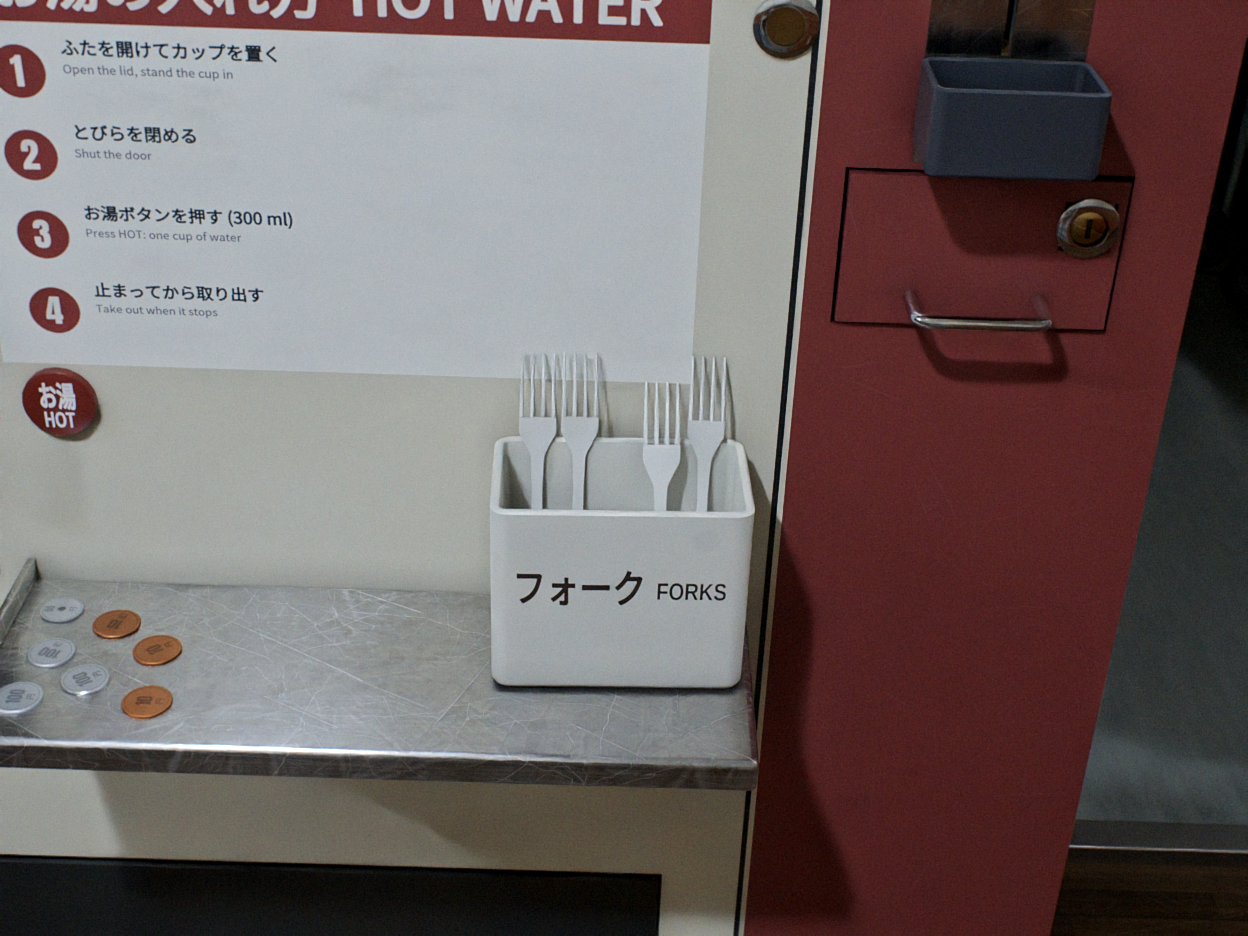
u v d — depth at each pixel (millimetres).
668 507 842
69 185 774
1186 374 2792
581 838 972
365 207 778
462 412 832
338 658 832
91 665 819
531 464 825
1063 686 913
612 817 963
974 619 891
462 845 975
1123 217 773
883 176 764
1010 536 865
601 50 739
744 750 782
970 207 771
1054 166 716
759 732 931
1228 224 2923
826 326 806
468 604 874
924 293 793
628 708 805
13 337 813
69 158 767
